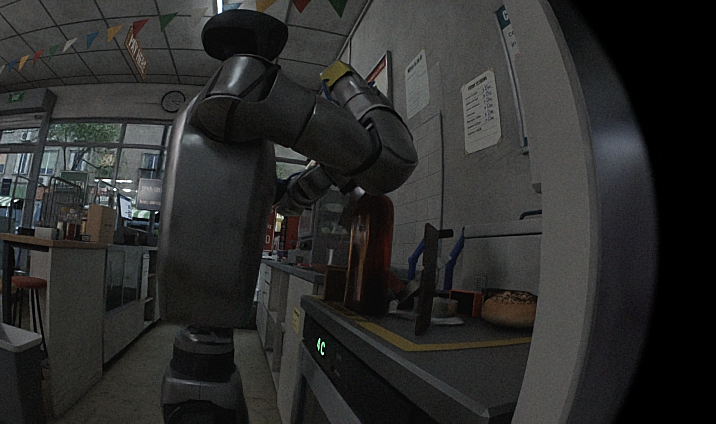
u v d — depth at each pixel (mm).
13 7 1720
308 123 304
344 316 425
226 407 381
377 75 1968
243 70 288
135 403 1616
